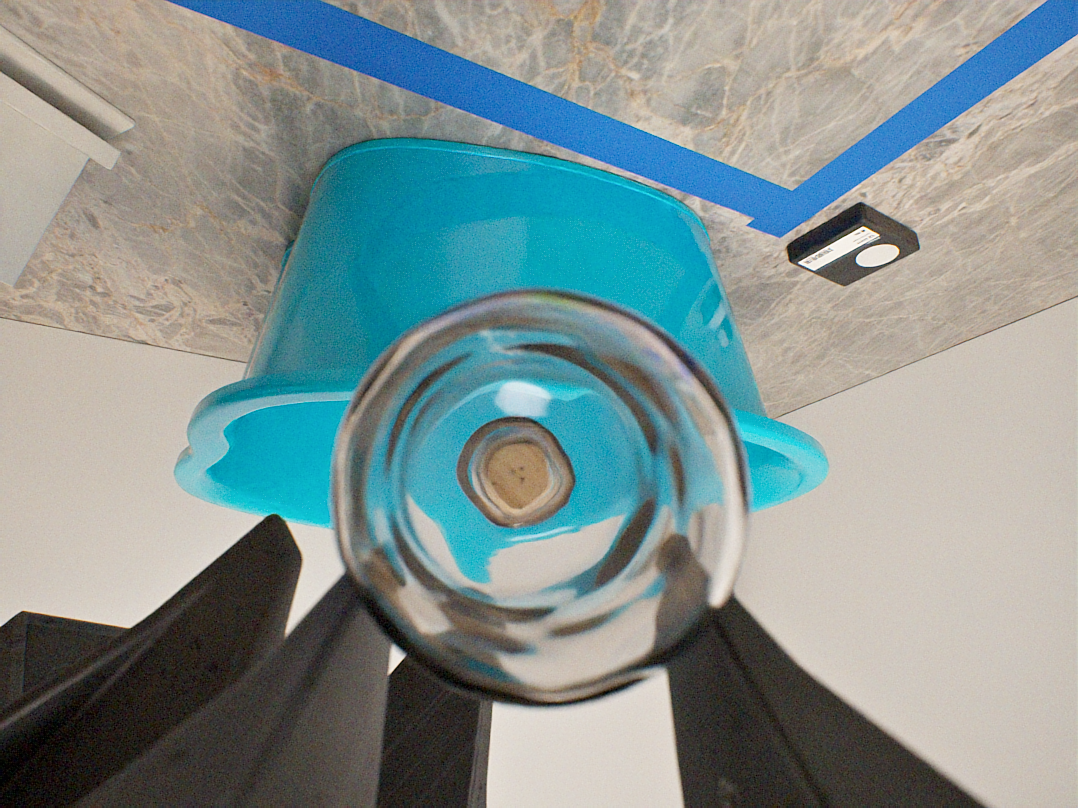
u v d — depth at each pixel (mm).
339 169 412
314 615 73
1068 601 550
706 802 72
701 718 73
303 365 339
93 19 339
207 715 58
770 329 639
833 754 53
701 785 74
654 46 354
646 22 341
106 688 122
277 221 488
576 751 731
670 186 453
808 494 790
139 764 52
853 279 528
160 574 609
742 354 439
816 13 336
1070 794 527
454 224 382
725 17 338
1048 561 567
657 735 781
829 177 445
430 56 359
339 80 374
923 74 370
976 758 588
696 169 438
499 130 408
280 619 115
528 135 411
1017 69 367
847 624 718
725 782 65
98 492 608
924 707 634
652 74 370
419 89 379
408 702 173
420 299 353
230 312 609
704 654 72
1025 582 579
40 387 614
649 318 390
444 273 363
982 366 642
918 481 677
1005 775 567
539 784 702
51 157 397
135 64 364
